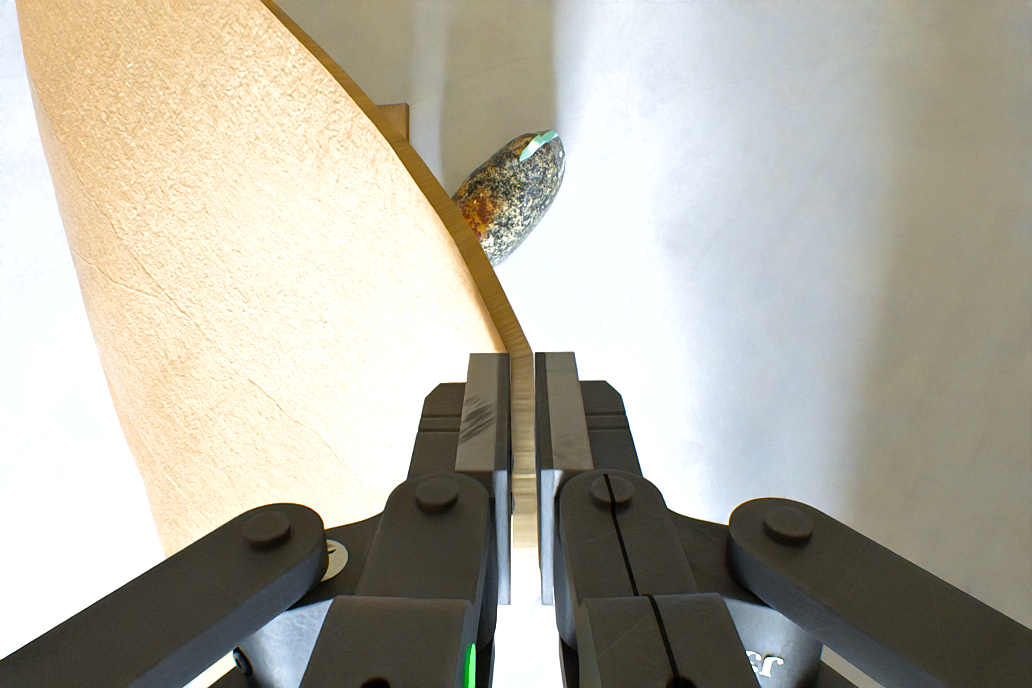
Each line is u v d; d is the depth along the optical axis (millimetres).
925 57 356
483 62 342
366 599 66
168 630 69
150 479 227
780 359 315
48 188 315
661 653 59
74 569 279
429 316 158
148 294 211
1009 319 326
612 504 82
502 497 94
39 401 293
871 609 69
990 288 329
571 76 342
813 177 337
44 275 305
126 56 202
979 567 299
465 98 336
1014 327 325
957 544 300
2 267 305
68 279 306
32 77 251
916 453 309
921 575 73
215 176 185
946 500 305
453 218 135
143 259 209
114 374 232
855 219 333
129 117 204
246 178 179
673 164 335
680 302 319
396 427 181
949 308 325
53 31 232
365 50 339
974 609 69
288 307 184
